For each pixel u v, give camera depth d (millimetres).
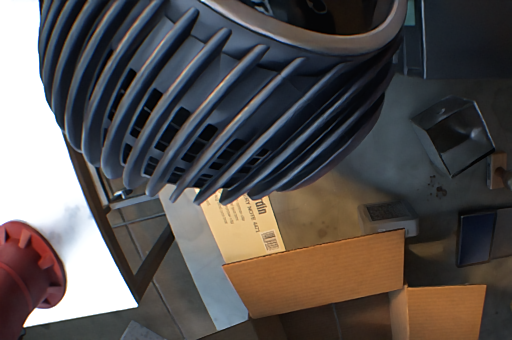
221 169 145
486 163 512
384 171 490
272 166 143
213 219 476
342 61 117
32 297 417
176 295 1560
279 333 582
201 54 87
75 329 1534
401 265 404
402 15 135
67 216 432
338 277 396
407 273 614
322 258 365
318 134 159
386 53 139
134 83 86
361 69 142
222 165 154
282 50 99
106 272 511
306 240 534
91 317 1515
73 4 64
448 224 568
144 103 101
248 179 154
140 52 86
